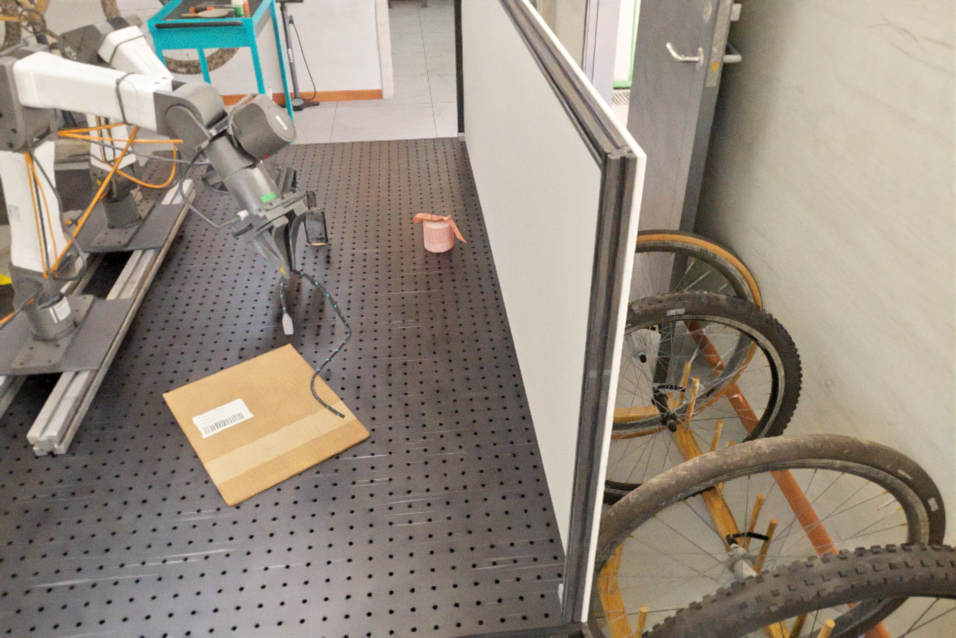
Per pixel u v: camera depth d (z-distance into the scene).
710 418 2.202
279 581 0.859
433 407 1.109
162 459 1.023
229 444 1.038
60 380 1.105
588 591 0.780
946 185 1.295
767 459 1.096
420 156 1.926
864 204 1.535
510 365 1.194
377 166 1.873
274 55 4.485
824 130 1.666
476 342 1.245
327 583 0.856
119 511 0.947
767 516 1.894
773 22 1.863
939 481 1.363
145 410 1.108
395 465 1.011
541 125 0.847
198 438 1.050
